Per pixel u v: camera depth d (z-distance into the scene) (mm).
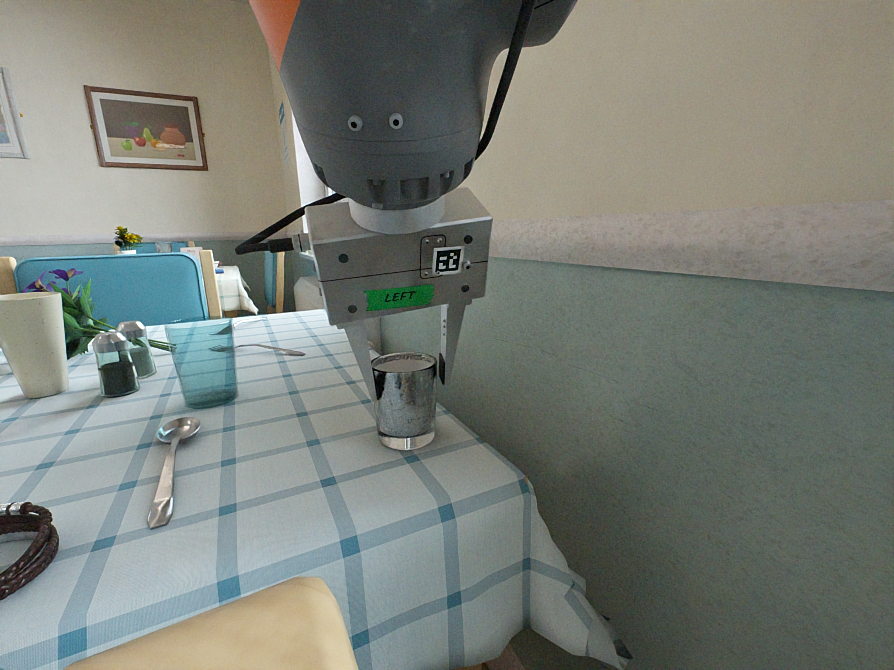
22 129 2499
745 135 353
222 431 439
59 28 2487
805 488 347
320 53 168
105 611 233
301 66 177
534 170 598
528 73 583
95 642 226
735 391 388
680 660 482
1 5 2365
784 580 371
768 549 379
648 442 482
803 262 317
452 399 948
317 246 245
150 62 2704
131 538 286
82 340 706
